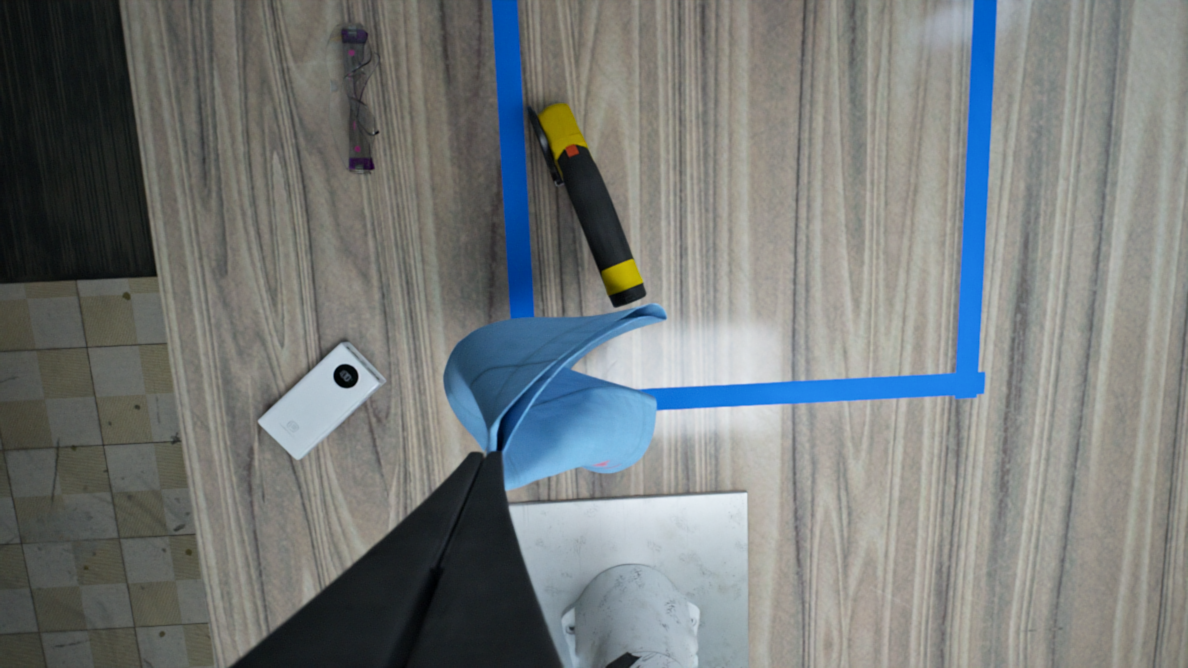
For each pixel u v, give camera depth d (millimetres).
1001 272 645
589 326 349
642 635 552
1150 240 647
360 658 96
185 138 593
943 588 696
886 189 628
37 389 1495
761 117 612
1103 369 666
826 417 660
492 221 616
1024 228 639
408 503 655
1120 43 616
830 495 674
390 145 602
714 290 636
